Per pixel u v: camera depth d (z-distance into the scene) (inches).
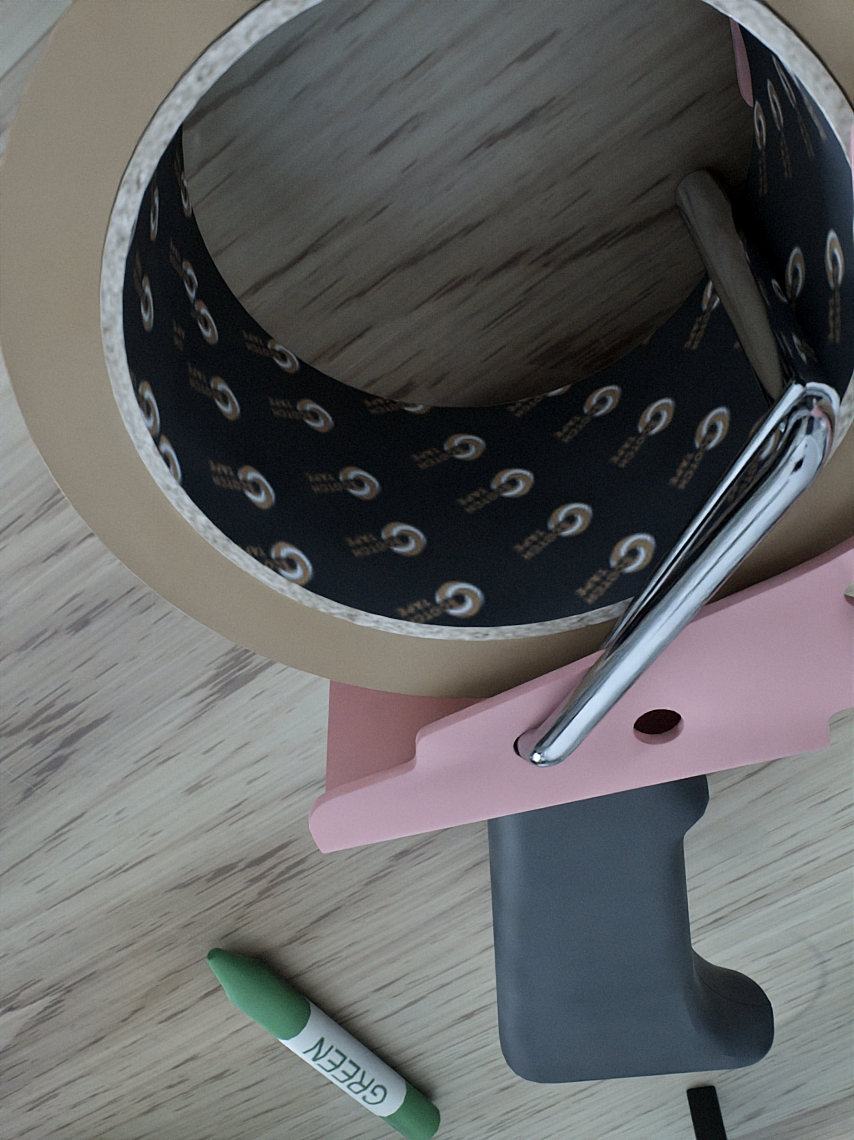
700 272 7.28
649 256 7.21
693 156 6.83
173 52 4.33
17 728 9.58
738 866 11.01
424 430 7.29
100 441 5.31
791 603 5.69
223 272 7.19
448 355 7.59
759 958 11.96
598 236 7.12
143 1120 13.63
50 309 4.92
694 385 6.60
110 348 5.01
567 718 5.87
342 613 5.92
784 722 6.17
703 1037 9.37
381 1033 12.62
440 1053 12.91
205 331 6.41
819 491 5.56
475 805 6.51
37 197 4.64
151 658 9.14
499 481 6.91
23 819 10.28
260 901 11.11
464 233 7.08
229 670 9.25
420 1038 12.71
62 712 9.48
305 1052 11.93
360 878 10.94
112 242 4.73
